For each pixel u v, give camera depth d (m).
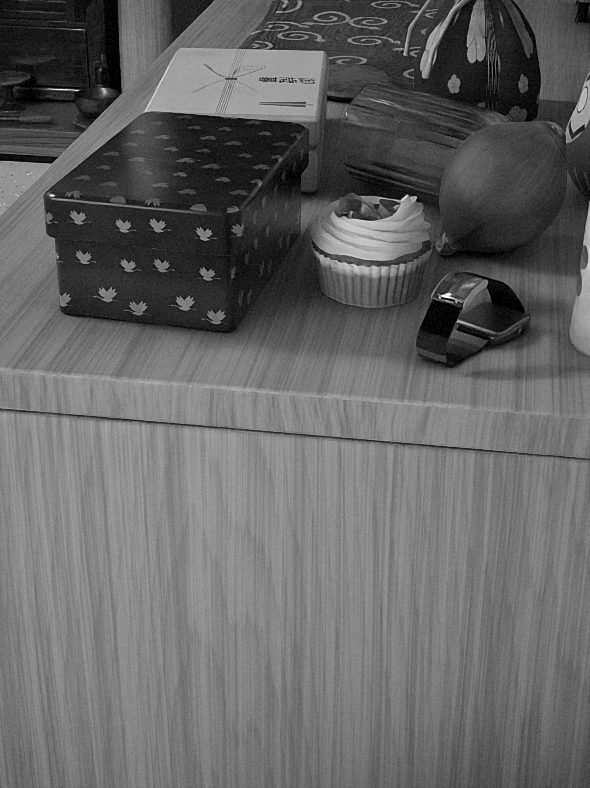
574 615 0.681
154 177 0.712
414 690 0.717
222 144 0.763
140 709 0.753
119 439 0.674
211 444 0.667
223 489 0.678
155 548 0.701
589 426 0.631
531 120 1.008
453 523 0.667
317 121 0.870
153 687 0.744
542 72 1.180
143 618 0.723
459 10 0.989
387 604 0.695
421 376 0.664
